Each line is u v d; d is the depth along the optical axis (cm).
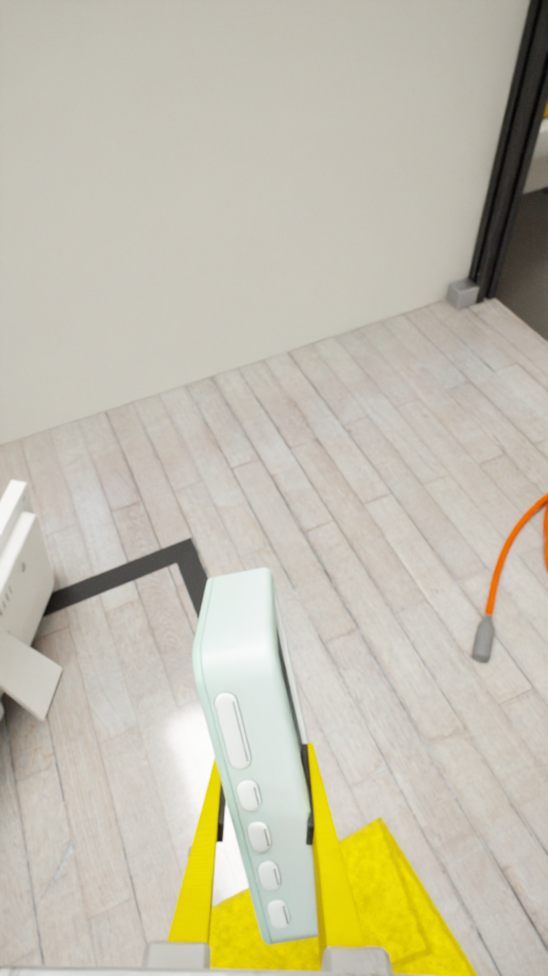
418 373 75.8
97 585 59.6
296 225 67.3
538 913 42.1
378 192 68.6
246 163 60.3
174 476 67.7
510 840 44.7
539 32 60.6
